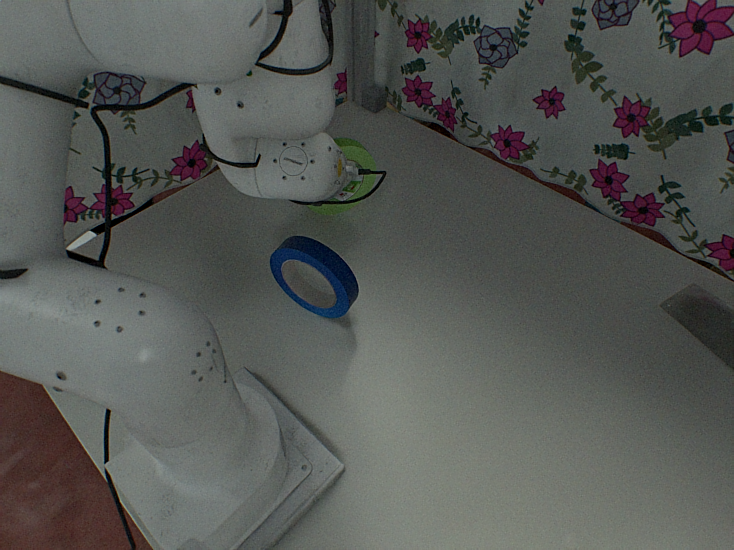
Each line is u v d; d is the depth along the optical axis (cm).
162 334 25.4
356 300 63.6
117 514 127.8
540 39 67.7
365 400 54.2
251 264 67.5
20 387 152.0
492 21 70.6
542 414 53.3
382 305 63.1
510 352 58.6
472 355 58.3
